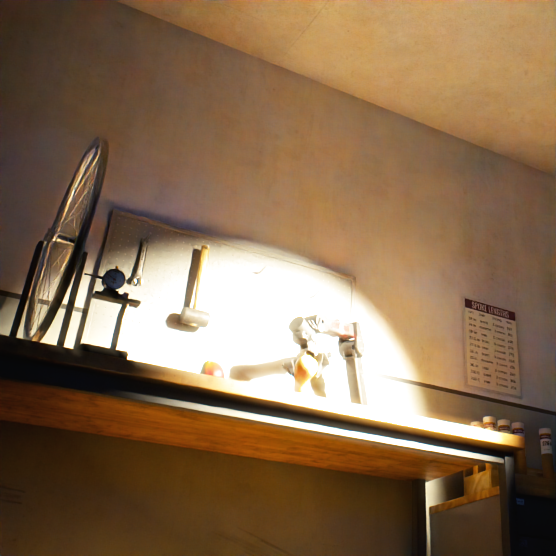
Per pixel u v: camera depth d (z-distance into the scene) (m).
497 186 4.284
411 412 3.311
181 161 3.261
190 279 3.021
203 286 3.038
